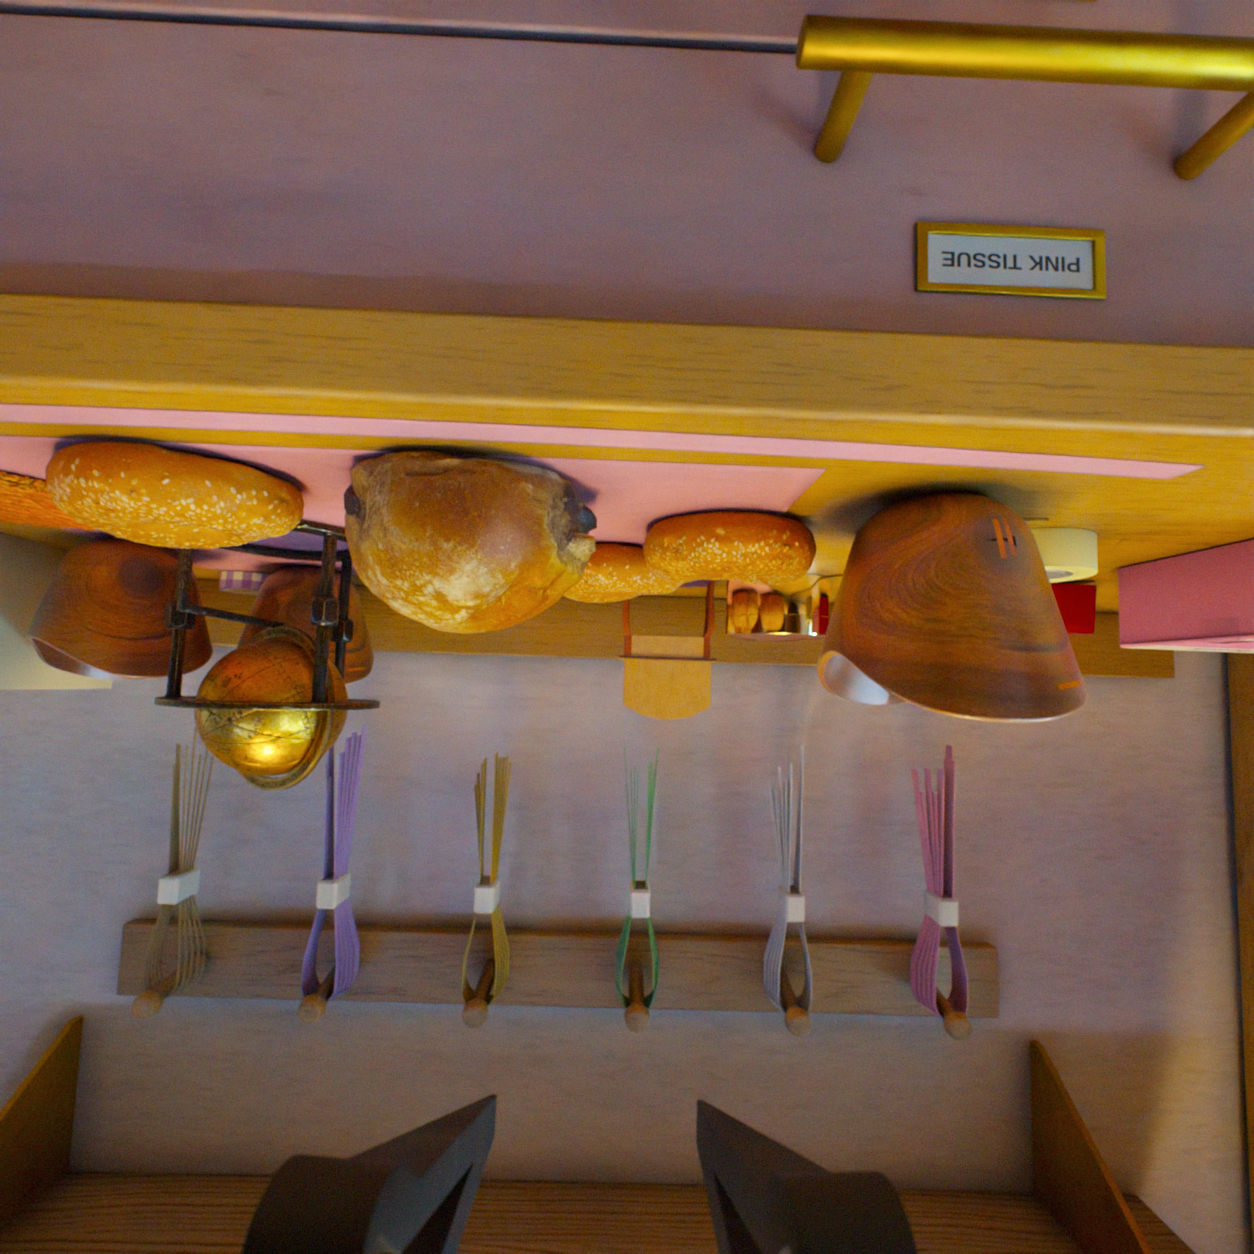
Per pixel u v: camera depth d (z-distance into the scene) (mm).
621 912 593
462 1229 149
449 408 202
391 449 240
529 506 239
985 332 225
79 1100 570
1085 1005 595
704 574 356
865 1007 573
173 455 240
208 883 587
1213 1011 597
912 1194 570
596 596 430
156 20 233
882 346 202
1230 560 335
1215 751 617
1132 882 605
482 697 606
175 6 229
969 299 226
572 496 262
